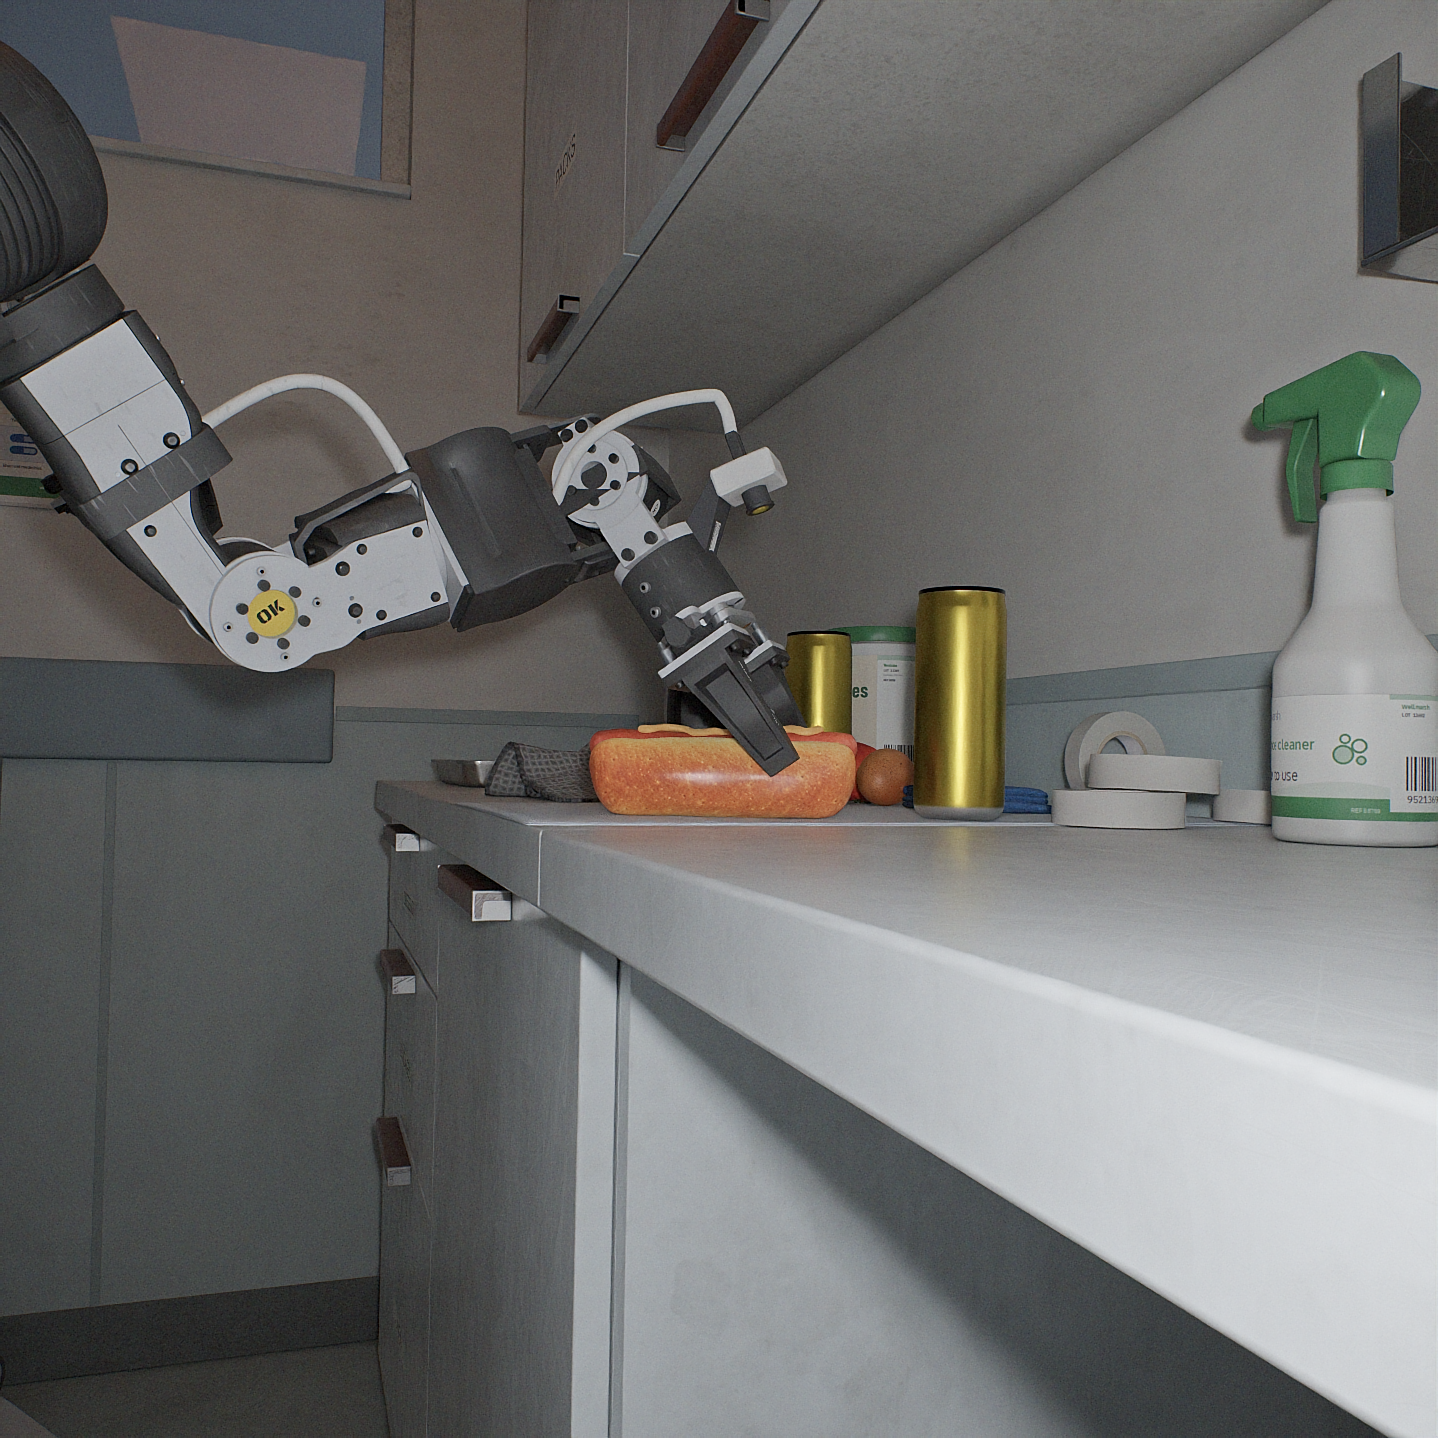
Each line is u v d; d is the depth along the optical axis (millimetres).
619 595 2205
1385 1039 156
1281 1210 148
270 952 2010
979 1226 642
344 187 2065
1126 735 921
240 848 1999
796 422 1666
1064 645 1073
